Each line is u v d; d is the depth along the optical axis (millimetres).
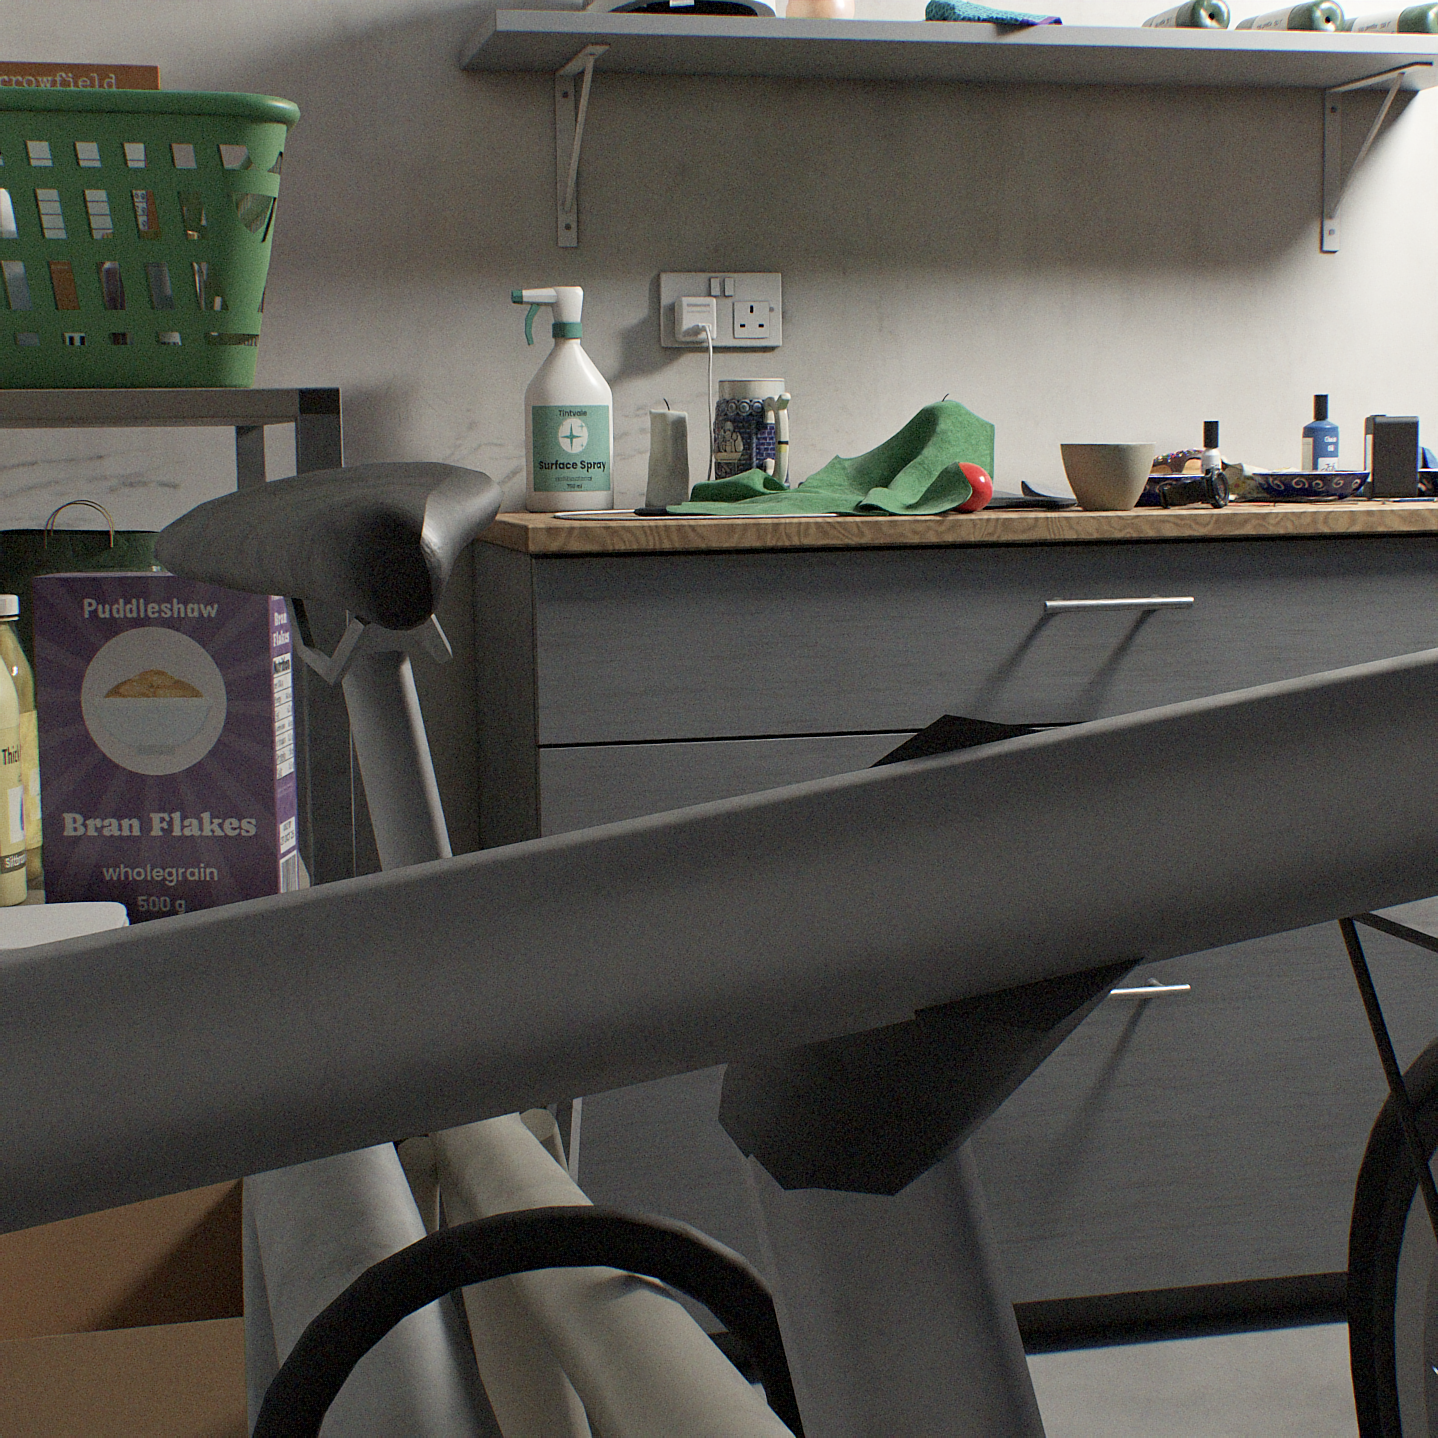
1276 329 3070
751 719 2494
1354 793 212
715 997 201
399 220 2806
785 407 2699
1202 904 211
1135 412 3038
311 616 1691
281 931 197
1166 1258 2666
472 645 2877
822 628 2501
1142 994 2583
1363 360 3102
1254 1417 2476
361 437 2821
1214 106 3020
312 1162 733
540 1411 806
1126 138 2998
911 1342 273
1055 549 2551
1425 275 3109
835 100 2909
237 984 193
